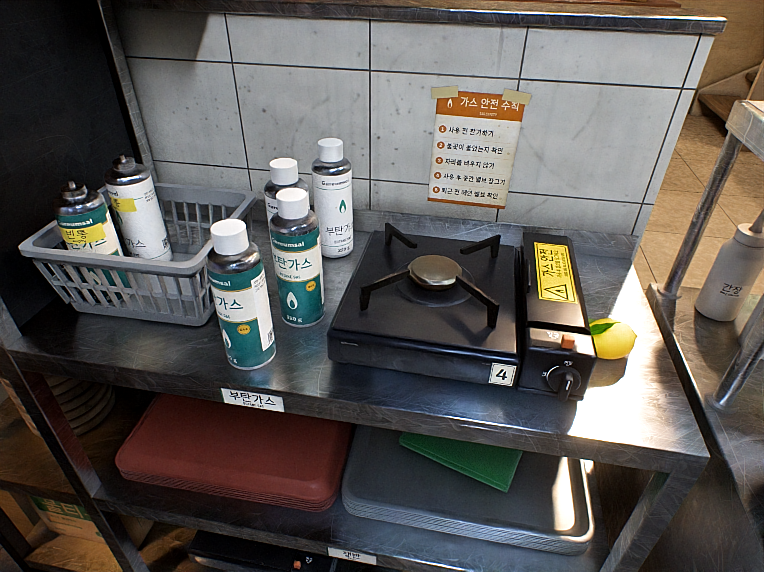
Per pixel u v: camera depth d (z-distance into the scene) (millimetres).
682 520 742
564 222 952
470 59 819
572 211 936
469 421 631
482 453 957
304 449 974
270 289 848
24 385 766
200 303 728
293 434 1003
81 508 1135
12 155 713
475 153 906
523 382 640
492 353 633
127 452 968
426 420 644
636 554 727
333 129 930
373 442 1001
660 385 681
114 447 1034
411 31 811
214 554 1148
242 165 1008
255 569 1131
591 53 783
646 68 781
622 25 747
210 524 918
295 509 930
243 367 689
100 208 724
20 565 1222
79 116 826
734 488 618
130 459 960
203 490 950
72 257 689
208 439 990
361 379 683
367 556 878
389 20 808
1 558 1351
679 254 888
